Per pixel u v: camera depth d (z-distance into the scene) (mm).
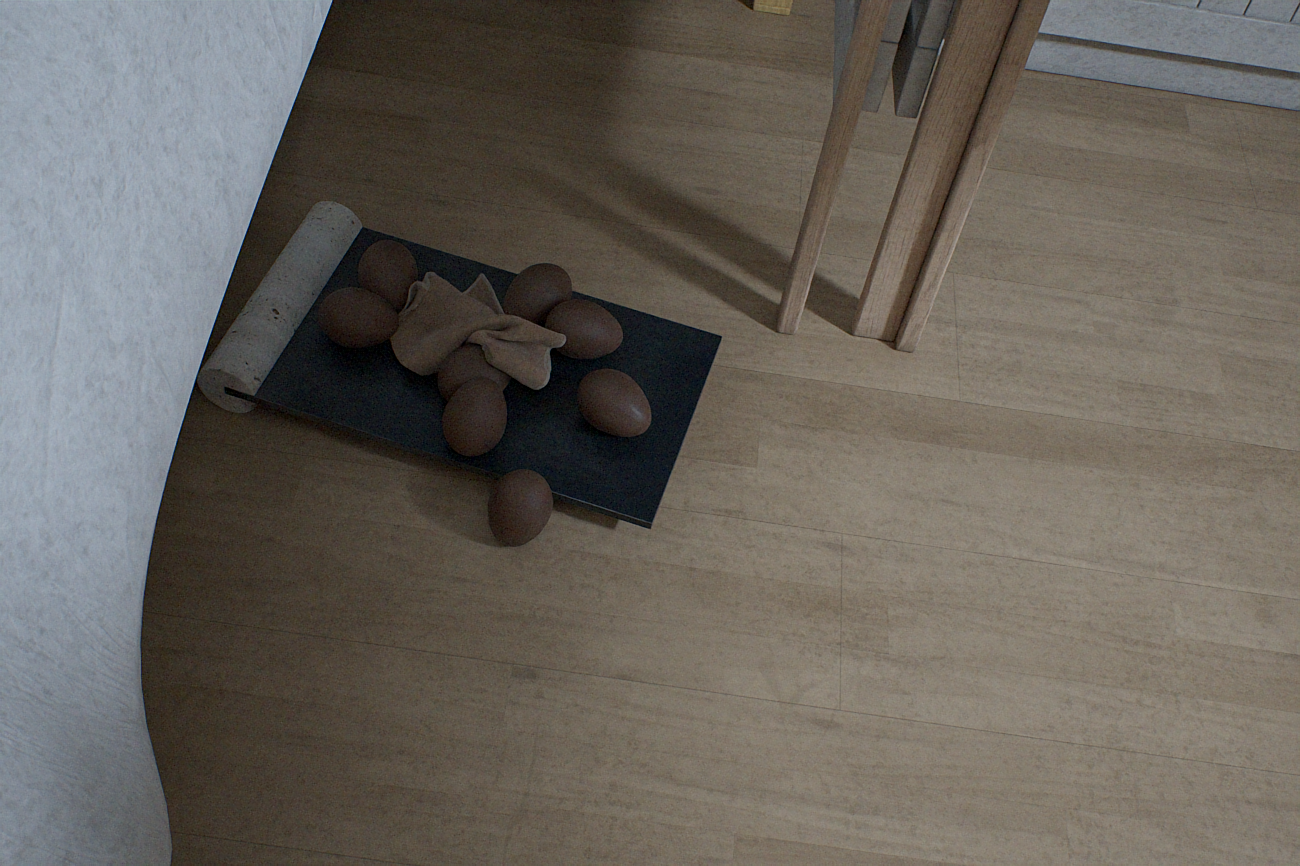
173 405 965
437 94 1776
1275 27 1817
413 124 1738
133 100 923
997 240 1727
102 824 729
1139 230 1766
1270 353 1660
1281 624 1428
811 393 1545
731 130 1797
